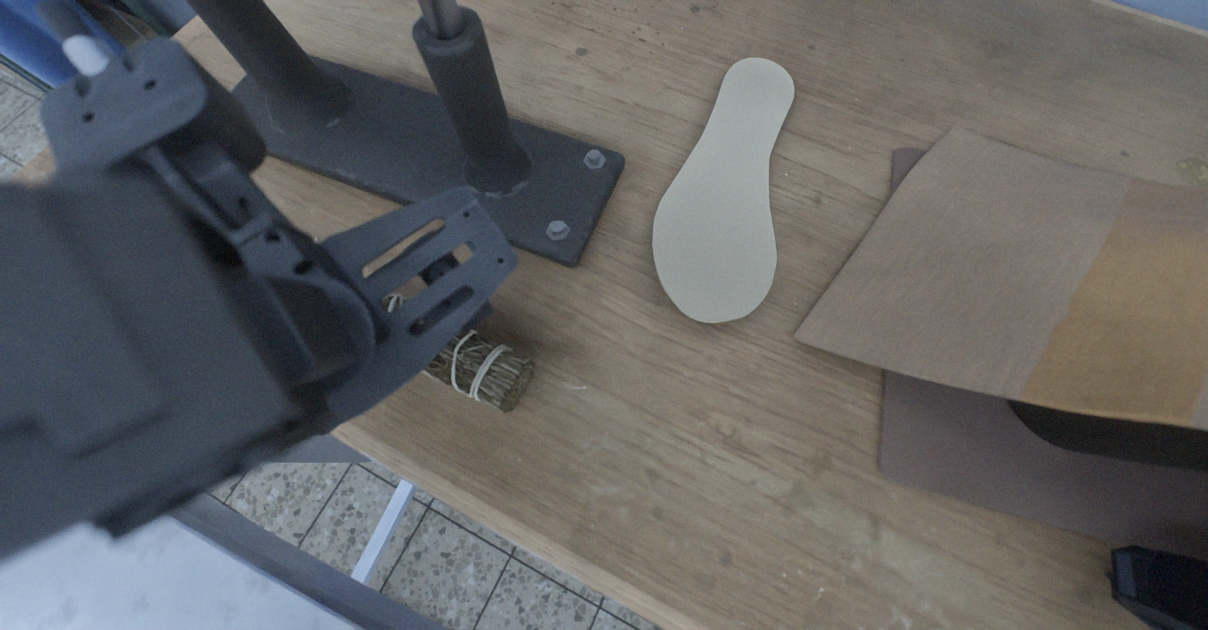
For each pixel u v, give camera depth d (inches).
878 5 15.37
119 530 2.43
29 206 2.01
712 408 10.43
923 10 15.26
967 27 14.95
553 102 13.81
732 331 11.10
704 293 10.74
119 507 2.18
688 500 9.72
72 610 9.04
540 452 10.11
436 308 7.38
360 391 6.56
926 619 8.86
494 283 7.05
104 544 9.48
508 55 14.57
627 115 13.59
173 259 2.45
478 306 6.99
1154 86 13.97
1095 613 8.84
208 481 2.86
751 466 9.96
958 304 8.99
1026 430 10.04
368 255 6.59
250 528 11.00
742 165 12.69
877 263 11.00
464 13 8.25
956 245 10.03
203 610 9.04
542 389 10.62
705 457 10.04
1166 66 14.30
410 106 13.00
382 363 6.64
